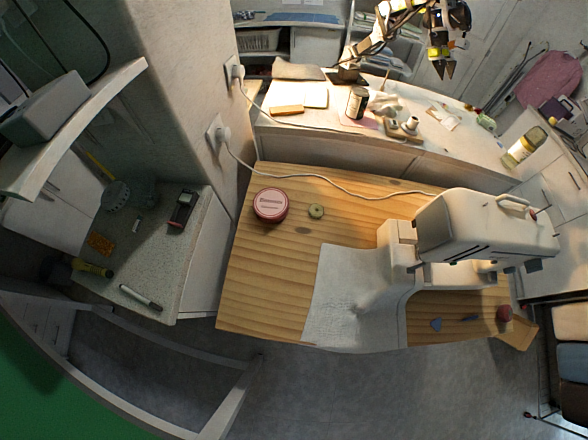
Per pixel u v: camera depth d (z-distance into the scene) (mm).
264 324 430
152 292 368
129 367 897
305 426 775
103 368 864
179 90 288
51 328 762
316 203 574
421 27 1347
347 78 714
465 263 386
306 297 457
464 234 223
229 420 321
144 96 252
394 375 884
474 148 567
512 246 202
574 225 570
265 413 820
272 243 522
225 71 432
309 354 985
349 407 817
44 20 99
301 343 408
